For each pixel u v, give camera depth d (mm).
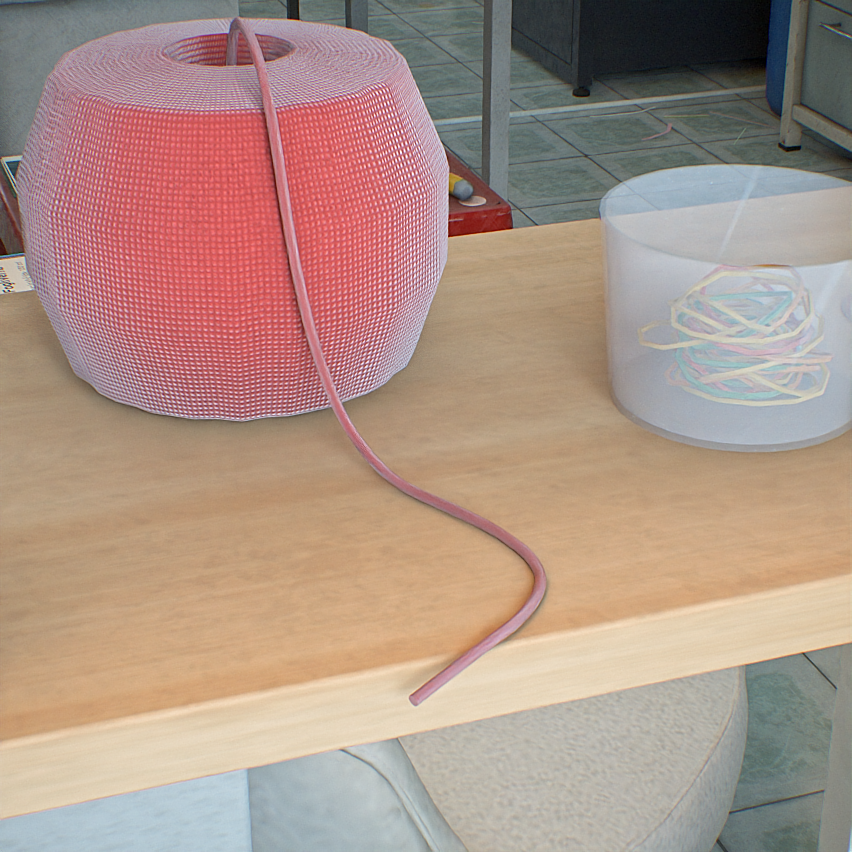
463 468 442
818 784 2309
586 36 4906
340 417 436
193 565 402
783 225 590
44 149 448
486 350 503
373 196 439
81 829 912
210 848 944
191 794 925
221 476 438
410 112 454
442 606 387
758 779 2318
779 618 395
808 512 422
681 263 561
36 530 415
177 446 452
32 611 385
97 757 352
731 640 393
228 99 430
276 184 422
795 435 457
